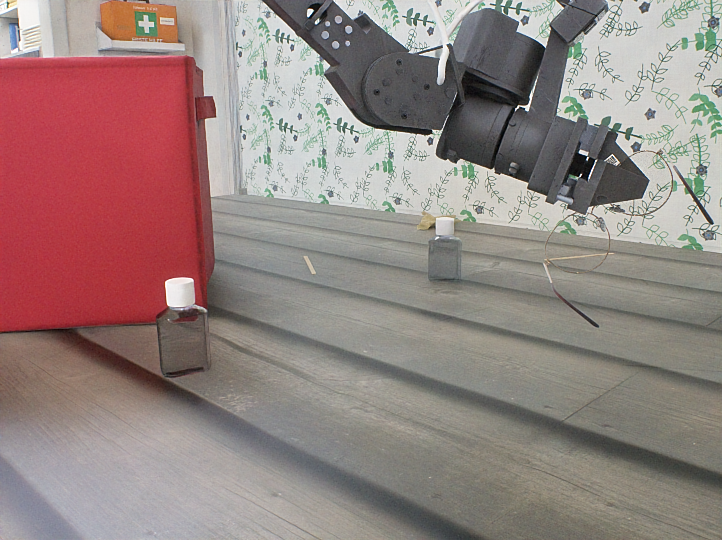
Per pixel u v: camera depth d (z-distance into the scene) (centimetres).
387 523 38.2
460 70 55.2
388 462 44.9
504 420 50.7
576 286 88.4
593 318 74.8
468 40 56.7
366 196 161.0
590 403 53.3
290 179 179.8
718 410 51.5
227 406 54.0
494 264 101.7
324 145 168.2
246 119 189.0
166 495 41.4
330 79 57.7
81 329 74.0
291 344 68.2
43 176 69.6
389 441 47.8
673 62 107.2
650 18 108.5
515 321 74.3
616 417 50.8
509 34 56.0
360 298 84.5
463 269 98.8
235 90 189.1
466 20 58.6
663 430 48.5
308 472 43.9
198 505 40.3
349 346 67.3
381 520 38.5
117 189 71.3
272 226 139.0
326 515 39.1
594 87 117.2
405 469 44.0
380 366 61.9
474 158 59.1
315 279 94.5
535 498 40.4
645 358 62.6
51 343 69.5
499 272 96.7
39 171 69.4
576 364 61.5
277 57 175.2
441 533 37.2
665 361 61.7
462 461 44.9
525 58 56.8
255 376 60.1
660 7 107.1
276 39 174.3
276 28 173.6
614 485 41.6
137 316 74.6
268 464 44.9
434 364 62.2
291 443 47.8
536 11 122.3
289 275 97.0
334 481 42.7
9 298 71.8
